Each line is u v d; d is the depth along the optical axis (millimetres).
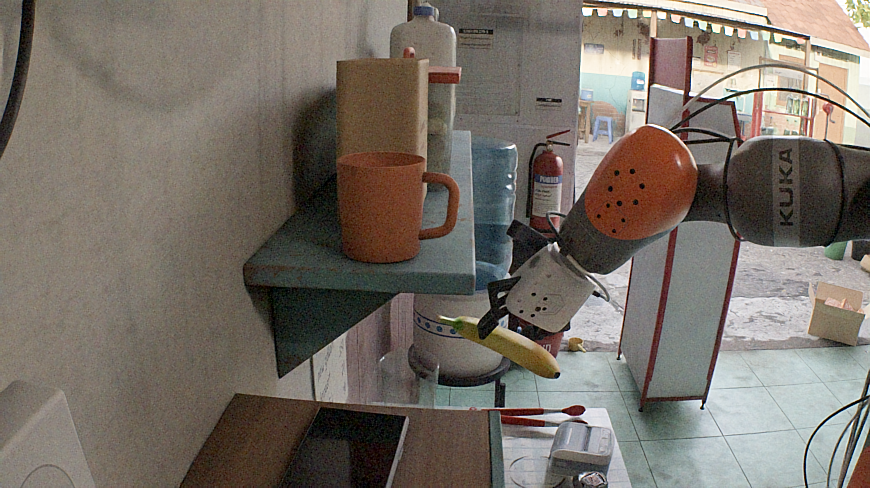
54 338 244
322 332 612
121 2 281
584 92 9873
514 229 868
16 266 214
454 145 1149
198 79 401
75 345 263
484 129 2916
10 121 164
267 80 558
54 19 222
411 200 517
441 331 1635
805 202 574
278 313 608
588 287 812
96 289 285
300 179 708
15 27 194
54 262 245
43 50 219
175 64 361
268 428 452
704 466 2132
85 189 270
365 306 601
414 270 514
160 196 358
